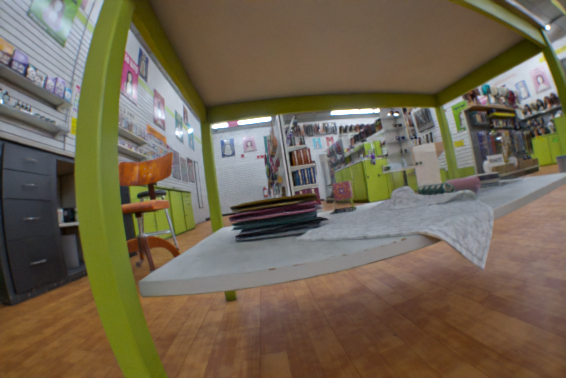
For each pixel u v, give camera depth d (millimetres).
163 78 4512
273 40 516
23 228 704
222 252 351
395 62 668
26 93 1029
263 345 486
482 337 299
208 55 527
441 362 289
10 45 698
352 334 476
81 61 1741
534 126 4252
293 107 882
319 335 500
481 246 242
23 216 716
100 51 188
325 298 712
